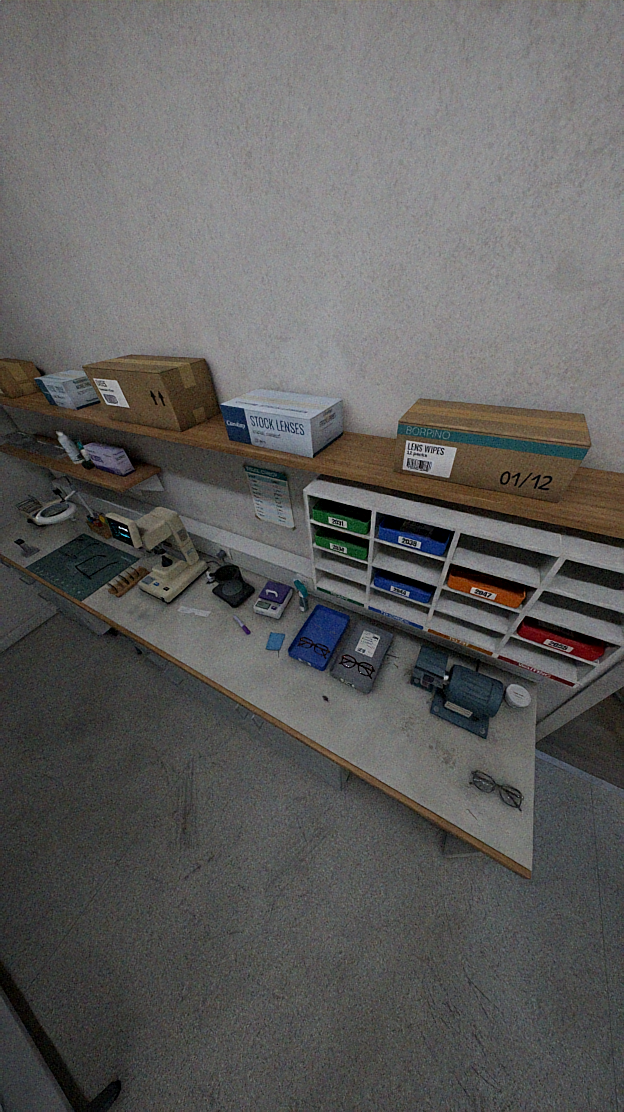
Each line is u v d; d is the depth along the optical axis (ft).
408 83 1.558
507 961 3.862
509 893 4.278
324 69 1.655
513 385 2.139
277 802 5.139
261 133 1.928
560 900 4.210
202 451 4.203
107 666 7.135
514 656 2.636
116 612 4.583
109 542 5.858
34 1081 3.034
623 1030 3.481
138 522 4.257
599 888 4.275
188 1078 3.389
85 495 6.441
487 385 2.210
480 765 2.972
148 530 4.115
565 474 1.793
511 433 1.794
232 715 5.202
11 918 4.318
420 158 1.694
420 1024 3.567
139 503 6.026
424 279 2.005
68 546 5.808
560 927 4.040
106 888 4.492
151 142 2.229
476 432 1.873
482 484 2.059
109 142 2.356
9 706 6.546
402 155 1.717
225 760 5.625
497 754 3.033
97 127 2.330
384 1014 3.626
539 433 1.774
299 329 2.576
